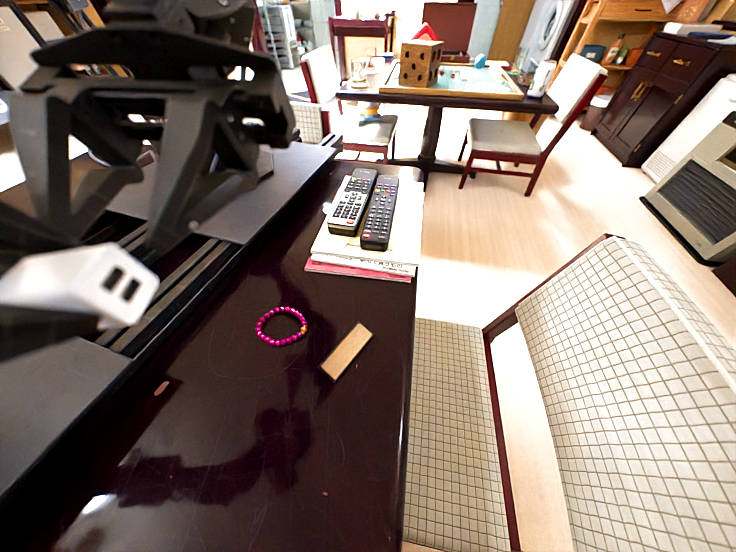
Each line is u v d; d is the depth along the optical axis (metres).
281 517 0.215
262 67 0.136
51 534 0.208
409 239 0.428
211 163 0.452
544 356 0.424
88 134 0.140
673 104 1.544
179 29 0.138
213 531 0.210
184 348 0.315
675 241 1.317
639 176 1.775
